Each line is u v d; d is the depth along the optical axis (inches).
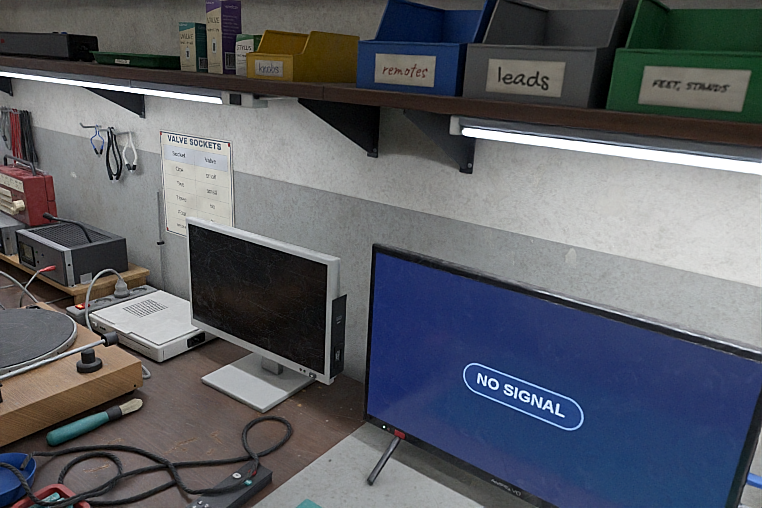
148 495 34.86
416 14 33.38
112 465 37.19
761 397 24.72
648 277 33.20
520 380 31.69
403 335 36.08
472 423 34.33
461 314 33.09
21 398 38.82
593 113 23.23
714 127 20.87
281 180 49.10
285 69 34.04
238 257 44.67
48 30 65.94
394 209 42.77
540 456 31.99
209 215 55.90
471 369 33.51
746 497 32.74
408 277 34.82
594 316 28.35
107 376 42.46
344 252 46.69
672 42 28.88
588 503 30.83
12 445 38.49
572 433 30.49
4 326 46.72
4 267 68.93
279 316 43.54
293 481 36.74
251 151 50.49
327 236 47.40
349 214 45.47
